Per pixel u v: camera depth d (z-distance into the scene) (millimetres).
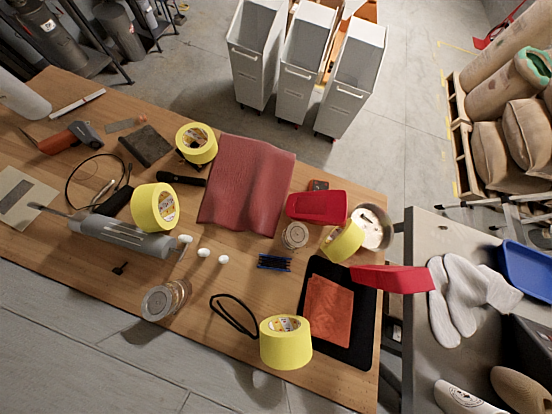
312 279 434
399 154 1809
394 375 465
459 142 1950
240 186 508
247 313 399
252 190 483
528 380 358
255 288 419
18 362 203
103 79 1736
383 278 311
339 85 1210
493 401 390
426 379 391
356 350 393
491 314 458
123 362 258
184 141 475
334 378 374
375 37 1251
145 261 414
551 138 1226
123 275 399
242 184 511
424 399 378
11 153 471
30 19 1117
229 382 302
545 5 1519
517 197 1175
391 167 1736
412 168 1761
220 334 379
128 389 223
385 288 307
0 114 509
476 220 1621
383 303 1025
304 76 1209
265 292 418
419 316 437
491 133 1606
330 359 385
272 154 552
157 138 534
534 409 335
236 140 566
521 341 415
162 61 1917
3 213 415
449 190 1712
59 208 435
